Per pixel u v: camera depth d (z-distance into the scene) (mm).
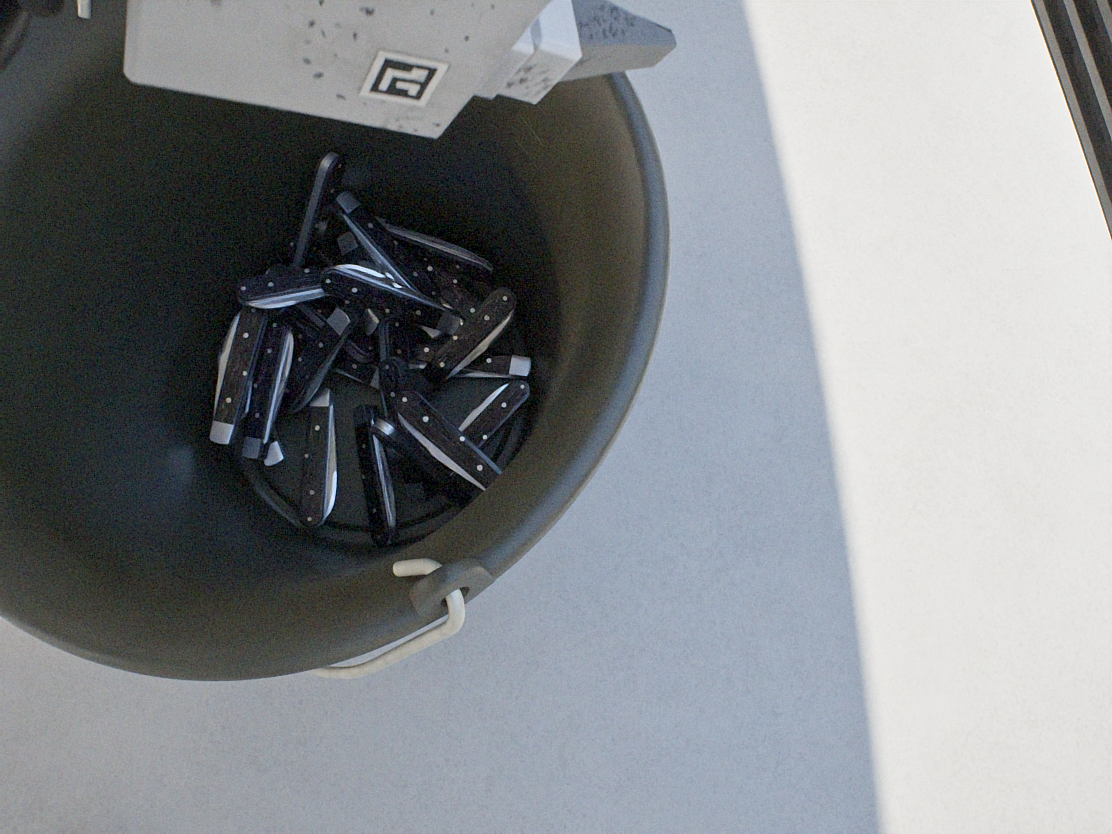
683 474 467
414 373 478
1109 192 699
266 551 367
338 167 406
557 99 286
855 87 538
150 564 270
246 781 422
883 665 436
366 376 463
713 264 501
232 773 423
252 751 426
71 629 217
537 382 456
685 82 538
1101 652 435
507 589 450
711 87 537
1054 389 478
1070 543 452
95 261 349
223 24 109
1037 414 474
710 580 450
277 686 436
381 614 219
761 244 505
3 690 434
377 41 120
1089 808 412
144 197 363
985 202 513
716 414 476
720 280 498
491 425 458
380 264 447
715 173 519
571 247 319
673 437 472
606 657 440
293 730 430
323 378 451
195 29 109
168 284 405
